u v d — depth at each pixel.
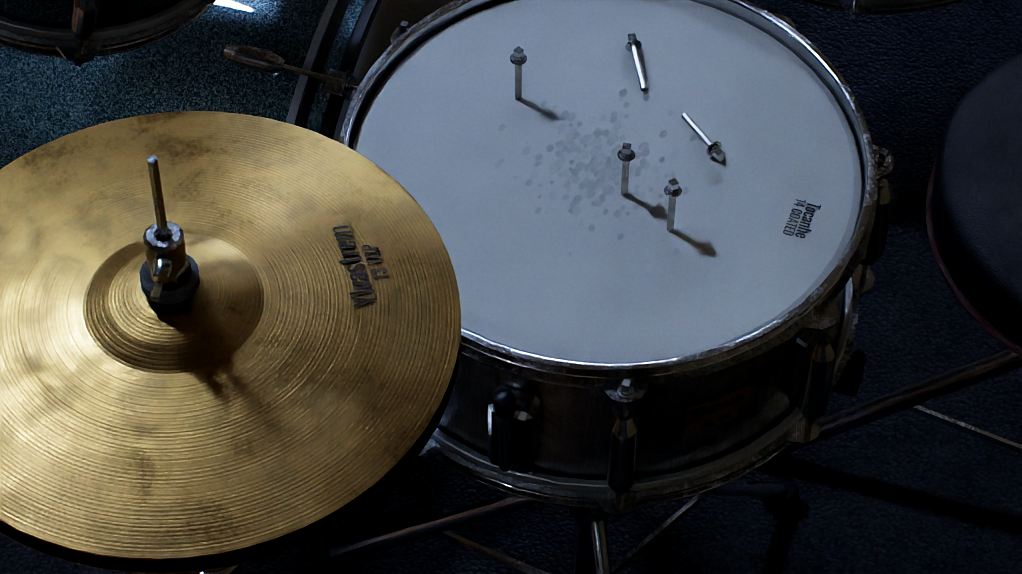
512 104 1.969
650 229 1.897
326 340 1.568
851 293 2.026
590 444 1.891
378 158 1.936
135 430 1.527
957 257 2.128
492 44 2.006
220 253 1.595
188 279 1.553
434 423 1.566
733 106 1.970
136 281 1.573
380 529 2.517
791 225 1.900
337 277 1.598
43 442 1.526
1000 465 2.567
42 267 1.599
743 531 2.519
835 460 2.570
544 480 1.919
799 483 2.553
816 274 1.873
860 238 1.879
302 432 1.532
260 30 2.280
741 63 1.997
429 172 1.928
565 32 2.015
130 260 1.588
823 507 2.536
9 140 2.330
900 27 2.925
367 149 1.941
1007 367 2.359
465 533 2.515
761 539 2.513
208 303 1.565
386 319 1.584
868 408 2.461
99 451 1.521
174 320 1.556
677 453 1.911
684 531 2.518
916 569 2.494
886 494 2.546
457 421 1.925
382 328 1.580
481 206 1.909
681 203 1.912
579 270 1.873
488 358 1.831
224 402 1.538
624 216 1.904
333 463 1.525
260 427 1.531
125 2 1.978
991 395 2.619
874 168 1.919
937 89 2.869
